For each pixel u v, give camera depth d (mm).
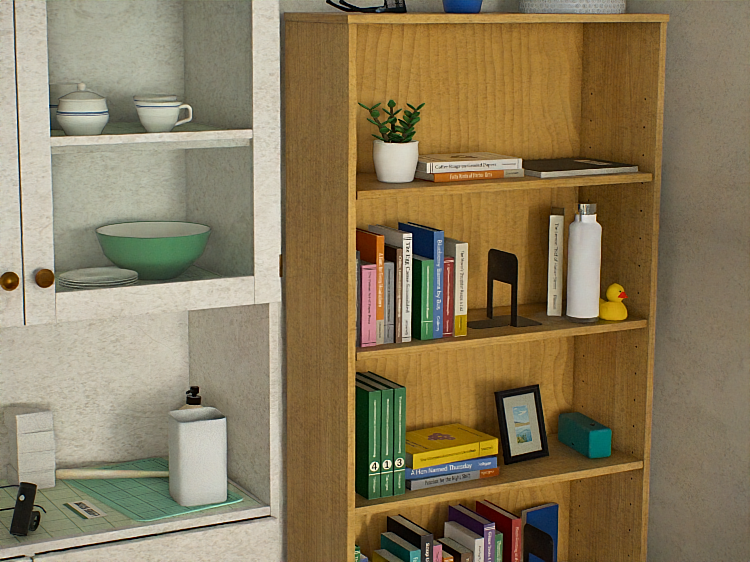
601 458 3770
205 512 3105
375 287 3382
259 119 2979
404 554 3550
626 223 3737
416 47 3617
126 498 3175
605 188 3798
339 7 3423
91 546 2974
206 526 3406
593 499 3944
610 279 3809
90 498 3186
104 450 3413
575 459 3760
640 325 3685
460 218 3747
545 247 3876
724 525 3618
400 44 3597
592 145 3830
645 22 3615
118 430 3421
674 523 3778
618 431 3830
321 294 3411
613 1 3676
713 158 3550
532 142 3809
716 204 3554
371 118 3592
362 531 3758
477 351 3830
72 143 2818
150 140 2887
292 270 3529
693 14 3570
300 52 3406
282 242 3577
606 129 3776
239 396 3238
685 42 3602
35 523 3009
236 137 2966
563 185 3519
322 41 3310
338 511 3423
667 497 3793
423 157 3537
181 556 3048
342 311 3329
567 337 3951
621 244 3760
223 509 3123
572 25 3809
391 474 3470
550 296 3719
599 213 3827
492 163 3498
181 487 3121
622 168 3637
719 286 3567
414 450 3535
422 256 3480
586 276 3616
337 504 3425
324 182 3355
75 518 3065
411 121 3392
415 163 3429
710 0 3516
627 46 3680
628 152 3708
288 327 3572
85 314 2878
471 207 3756
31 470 3225
